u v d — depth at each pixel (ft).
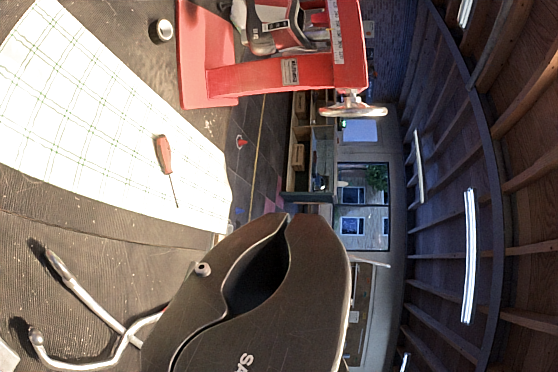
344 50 1.215
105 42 0.852
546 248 2.739
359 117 22.138
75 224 0.792
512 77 4.452
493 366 3.511
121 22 0.914
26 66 0.453
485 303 5.502
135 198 1.180
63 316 0.624
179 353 0.195
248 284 0.351
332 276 0.272
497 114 5.803
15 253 0.461
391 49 15.077
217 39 1.875
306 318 0.224
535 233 3.774
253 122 9.704
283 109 14.270
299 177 15.582
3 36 0.287
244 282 0.340
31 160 0.566
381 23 12.965
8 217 0.451
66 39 0.619
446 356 7.490
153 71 1.249
